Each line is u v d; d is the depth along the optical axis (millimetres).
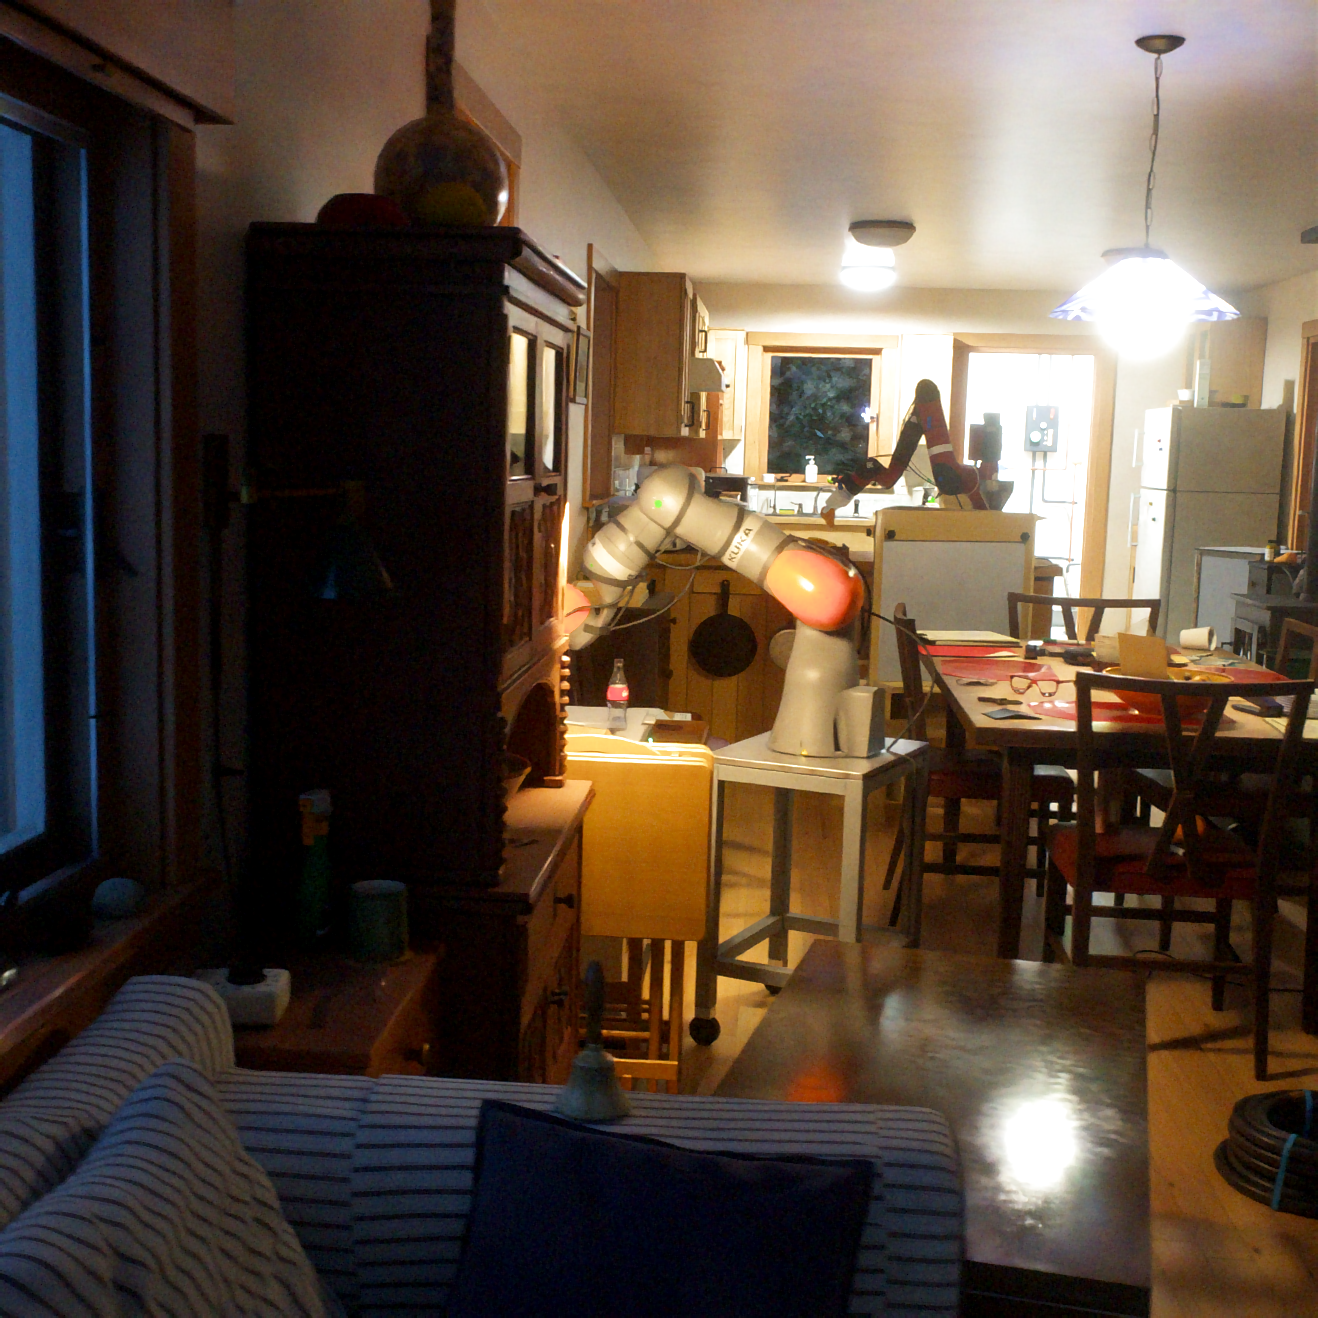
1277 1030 4067
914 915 4034
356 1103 1793
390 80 3274
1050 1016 2779
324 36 2805
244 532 2483
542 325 2800
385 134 3250
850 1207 1609
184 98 2002
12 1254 1219
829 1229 1586
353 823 2522
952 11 4181
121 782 2175
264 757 2519
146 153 2067
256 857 2601
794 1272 1544
